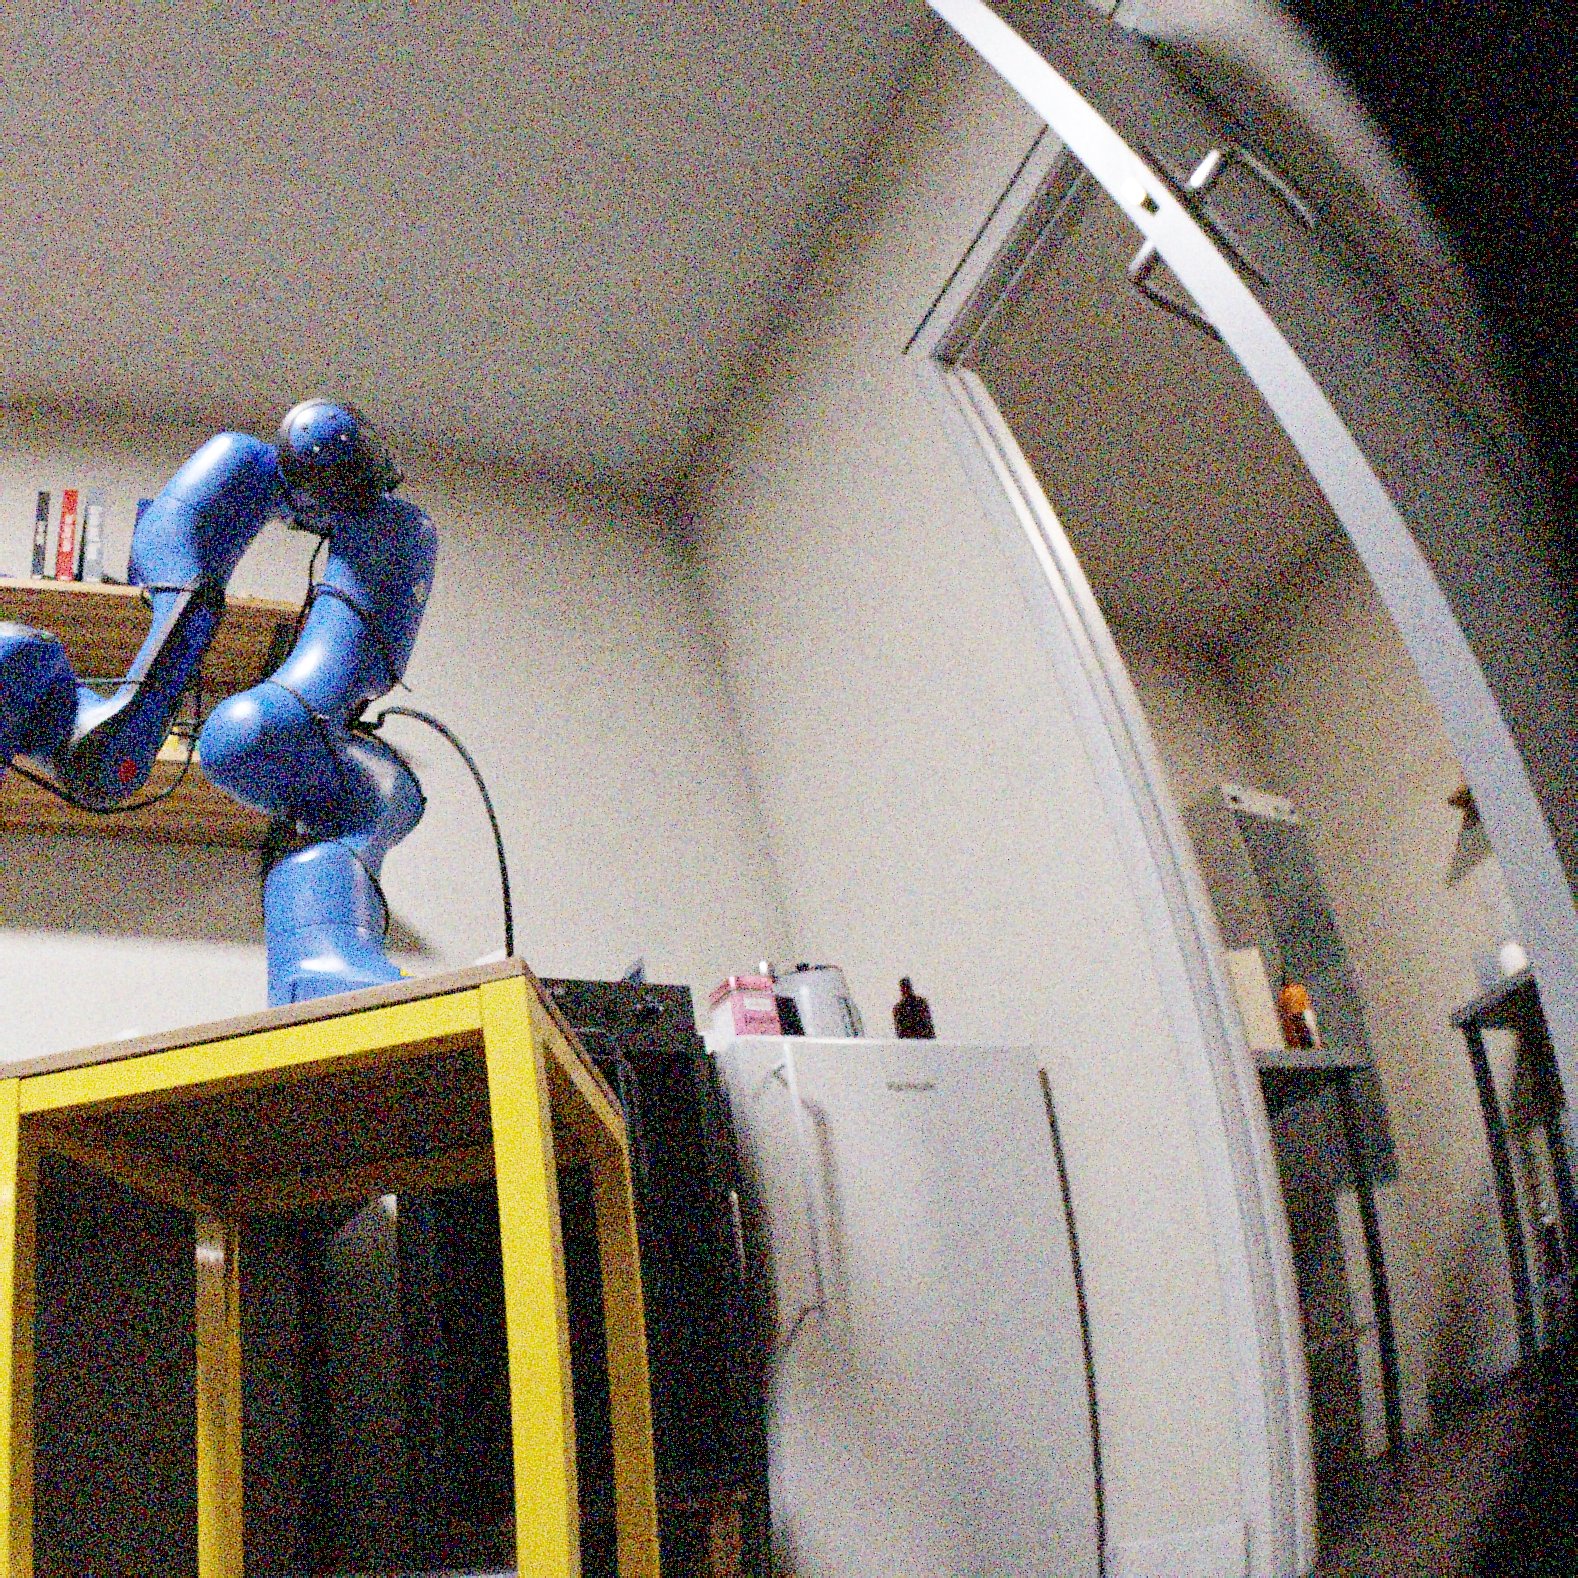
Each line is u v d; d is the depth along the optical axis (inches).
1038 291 82.05
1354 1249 71.75
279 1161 51.28
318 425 47.49
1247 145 38.04
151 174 81.60
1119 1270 54.21
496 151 78.75
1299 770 109.43
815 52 66.67
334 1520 69.00
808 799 89.82
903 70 66.22
